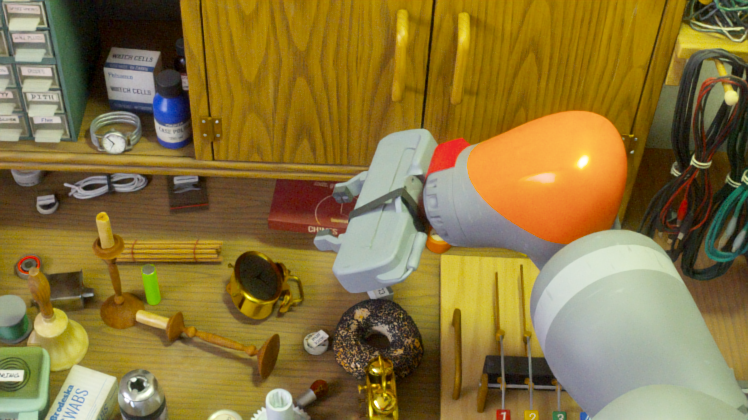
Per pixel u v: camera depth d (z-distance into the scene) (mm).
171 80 1383
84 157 1435
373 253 1171
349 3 1247
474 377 1444
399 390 1450
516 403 1422
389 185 1235
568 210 1076
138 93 1462
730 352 1533
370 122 1384
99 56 1554
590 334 914
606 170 1067
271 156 1429
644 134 1392
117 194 1639
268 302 1474
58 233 1587
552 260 986
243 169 1447
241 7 1252
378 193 1234
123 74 1440
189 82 1338
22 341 1466
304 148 1418
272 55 1304
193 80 1335
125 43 1576
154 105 1406
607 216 1092
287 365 1466
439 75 1326
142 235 1593
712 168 1758
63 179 1653
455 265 1560
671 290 930
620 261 944
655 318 908
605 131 1086
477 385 1437
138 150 1445
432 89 1342
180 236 1595
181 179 1646
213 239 1594
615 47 1289
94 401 1367
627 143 1400
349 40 1287
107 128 1468
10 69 1397
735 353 1532
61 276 1503
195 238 1594
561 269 966
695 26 1289
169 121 1409
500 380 1410
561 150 1074
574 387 940
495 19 1262
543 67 1314
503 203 1105
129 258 1548
